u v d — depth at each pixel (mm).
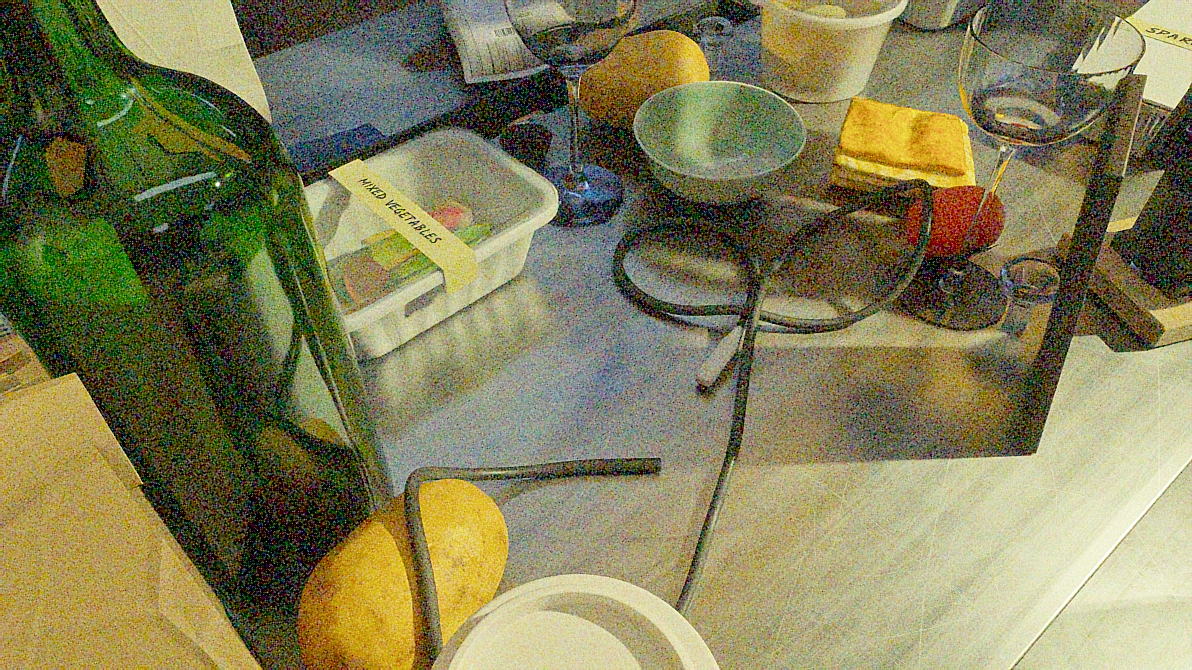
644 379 500
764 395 491
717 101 631
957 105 698
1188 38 653
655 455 463
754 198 617
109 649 178
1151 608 563
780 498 444
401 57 1060
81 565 179
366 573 337
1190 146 505
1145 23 671
